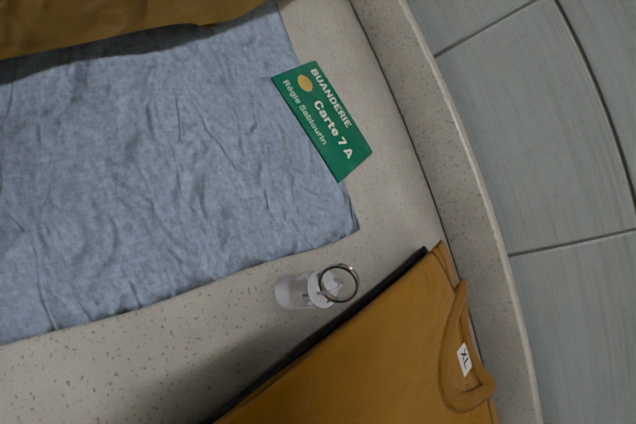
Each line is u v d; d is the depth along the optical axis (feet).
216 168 0.637
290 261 0.689
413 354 0.685
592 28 0.671
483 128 0.978
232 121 0.682
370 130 0.945
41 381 0.391
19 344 0.387
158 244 0.540
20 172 0.435
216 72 0.686
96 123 0.521
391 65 1.031
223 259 0.602
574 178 0.812
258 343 0.606
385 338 0.630
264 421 0.443
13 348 0.380
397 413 0.627
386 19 0.994
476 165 0.942
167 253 0.546
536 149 0.875
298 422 0.477
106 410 0.432
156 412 0.474
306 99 0.809
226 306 0.589
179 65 0.638
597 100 0.717
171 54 0.632
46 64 0.483
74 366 0.424
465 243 1.001
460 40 0.953
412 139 1.050
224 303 0.588
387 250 0.868
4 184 0.417
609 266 0.779
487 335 1.004
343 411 0.540
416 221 0.973
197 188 0.605
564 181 0.835
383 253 0.857
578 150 0.787
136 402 0.461
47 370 0.400
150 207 0.547
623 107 0.671
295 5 0.898
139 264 0.515
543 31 0.767
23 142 0.444
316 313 0.696
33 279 0.416
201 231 0.590
